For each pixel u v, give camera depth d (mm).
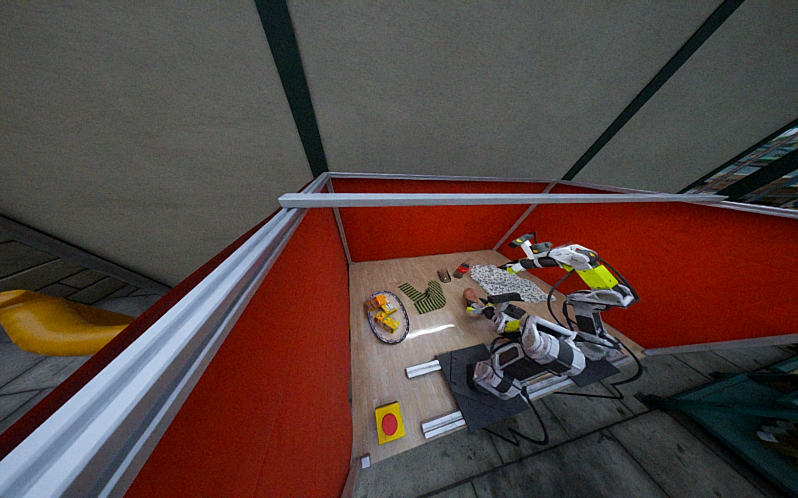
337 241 667
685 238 515
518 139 778
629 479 721
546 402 938
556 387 480
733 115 869
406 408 440
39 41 397
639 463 761
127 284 1535
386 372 511
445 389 481
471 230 1009
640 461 767
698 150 1020
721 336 482
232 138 599
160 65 452
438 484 684
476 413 418
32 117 485
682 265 525
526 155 850
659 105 763
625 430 855
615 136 850
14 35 386
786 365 960
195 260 1037
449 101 621
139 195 695
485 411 422
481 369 425
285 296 187
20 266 1071
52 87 450
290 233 165
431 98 605
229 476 91
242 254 110
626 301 409
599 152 910
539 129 758
